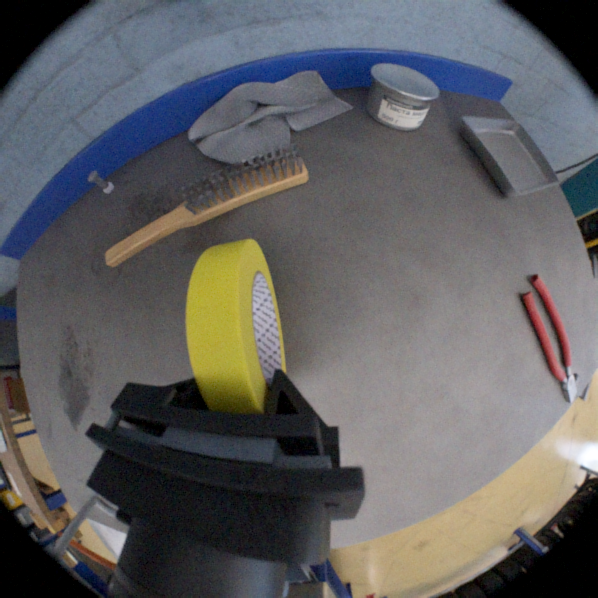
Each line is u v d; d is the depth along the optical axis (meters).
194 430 0.059
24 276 0.250
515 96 0.228
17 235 0.207
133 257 0.225
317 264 0.209
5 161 0.098
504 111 0.236
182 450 0.053
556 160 0.497
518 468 0.782
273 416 0.060
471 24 0.099
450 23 0.113
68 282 0.231
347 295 0.203
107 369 0.207
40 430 0.198
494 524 0.691
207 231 0.222
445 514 0.799
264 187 0.209
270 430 0.056
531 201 0.204
